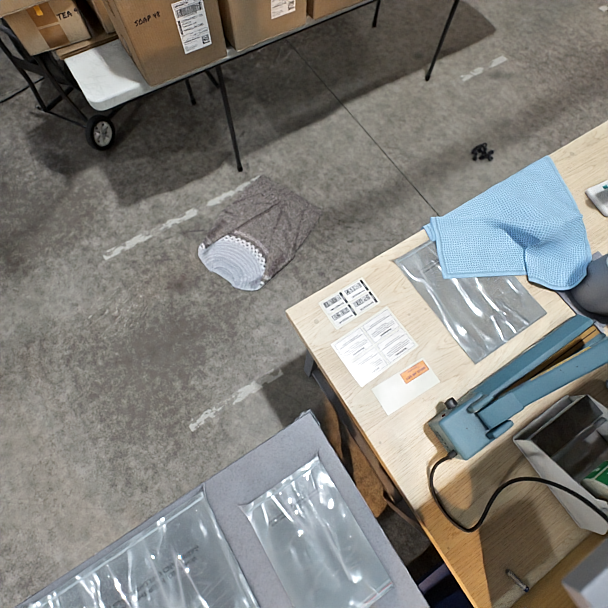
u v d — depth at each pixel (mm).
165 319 1740
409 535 1462
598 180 969
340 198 1996
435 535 682
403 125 2183
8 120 2122
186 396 1623
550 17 2546
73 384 1628
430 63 2365
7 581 1378
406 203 1996
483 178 2066
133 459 1531
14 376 1634
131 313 1746
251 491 610
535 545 681
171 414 1595
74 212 1926
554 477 678
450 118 2211
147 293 1783
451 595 1215
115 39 1326
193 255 1858
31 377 1634
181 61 1235
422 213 1977
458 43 2435
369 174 2056
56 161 2033
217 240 1877
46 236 1874
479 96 2277
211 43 1240
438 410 759
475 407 662
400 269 867
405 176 2058
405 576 575
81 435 1558
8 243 1855
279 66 2323
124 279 1804
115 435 1561
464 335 811
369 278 857
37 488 1486
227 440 1565
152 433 1567
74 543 1425
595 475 618
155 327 1726
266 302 1782
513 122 2212
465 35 2463
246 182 2016
